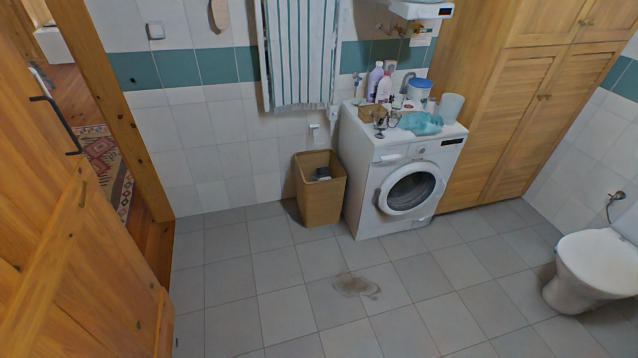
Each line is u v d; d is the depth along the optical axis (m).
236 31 1.530
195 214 2.244
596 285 1.436
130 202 2.299
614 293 1.414
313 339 1.614
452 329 1.686
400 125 1.702
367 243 2.112
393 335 1.648
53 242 0.754
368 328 1.670
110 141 2.896
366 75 1.909
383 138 1.600
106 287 0.998
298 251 2.037
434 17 1.370
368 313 1.734
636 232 1.663
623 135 1.803
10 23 3.974
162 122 1.722
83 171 0.947
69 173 0.896
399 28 1.683
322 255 2.021
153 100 1.629
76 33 1.334
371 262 1.995
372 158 1.613
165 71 1.553
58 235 0.777
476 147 1.879
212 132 1.853
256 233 2.137
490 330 1.690
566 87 1.774
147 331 1.268
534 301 1.834
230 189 2.187
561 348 1.633
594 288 1.452
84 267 0.893
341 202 2.099
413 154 1.681
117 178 2.502
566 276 1.563
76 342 0.801
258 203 2.360
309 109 1.848
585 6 1.427
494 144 1.913
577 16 1.455
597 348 1.641
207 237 2.093
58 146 0.863
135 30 1.403
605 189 1.939
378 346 1.602
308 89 1.749
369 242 2.119
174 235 2.094
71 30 1.322
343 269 1.946
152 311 1.358
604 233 1.683
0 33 0.711
